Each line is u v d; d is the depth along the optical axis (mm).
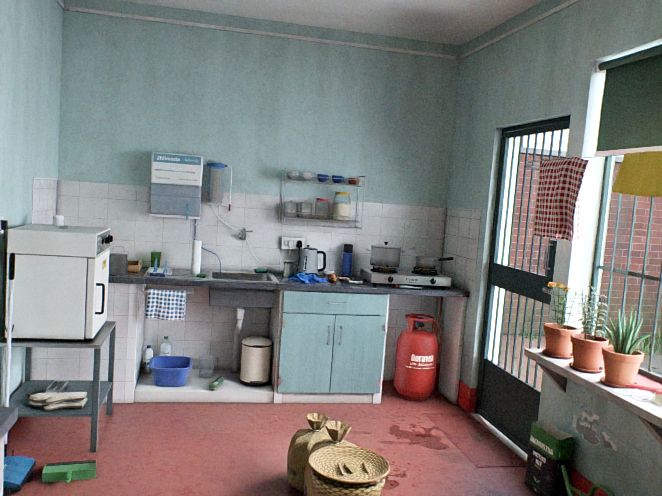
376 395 4481
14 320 3243
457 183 4852
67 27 4331
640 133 2909
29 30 3549
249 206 4706
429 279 4550
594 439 3033
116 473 3127
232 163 4659
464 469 3481
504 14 4052
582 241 3313
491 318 4329
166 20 4447
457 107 4934
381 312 4401
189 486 3048
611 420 2919
